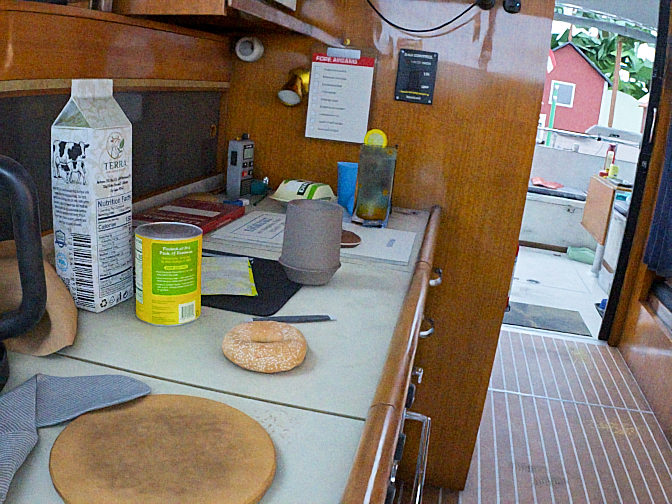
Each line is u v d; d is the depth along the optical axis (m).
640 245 2.671
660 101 2.468
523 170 1.364
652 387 2.270
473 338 1.515
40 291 0.455
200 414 0.466
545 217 4.618
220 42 1.311
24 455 0.375
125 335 0.608
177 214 1.076
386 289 0.845
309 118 1.400
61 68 0.772
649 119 2.528
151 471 0.388
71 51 0.784
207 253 0.882
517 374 2.450
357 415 0.513
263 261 0.898
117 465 0.387
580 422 2.102
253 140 1.455
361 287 0.841
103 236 0.629
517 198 1.387
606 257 4.382
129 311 0.669
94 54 0.845
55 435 0.422
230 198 1.339
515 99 1.317
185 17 1.151
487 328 1.500
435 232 1.150
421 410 1.605
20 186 0.420
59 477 0.363
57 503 0.351
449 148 1.379
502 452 1.877
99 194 0.611
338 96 1.372
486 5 1.229
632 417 2.163
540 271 4.052
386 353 0.623
